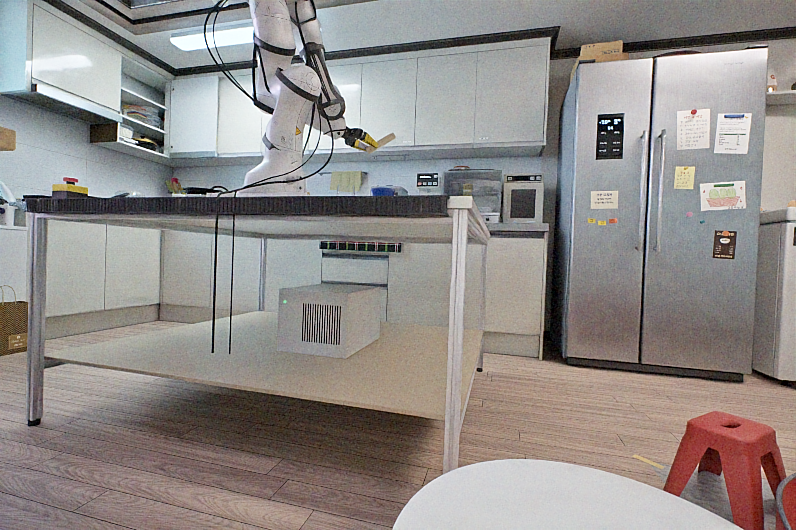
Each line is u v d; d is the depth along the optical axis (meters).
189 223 1.749
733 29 2.614
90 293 2.635
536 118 2.734
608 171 2.202
